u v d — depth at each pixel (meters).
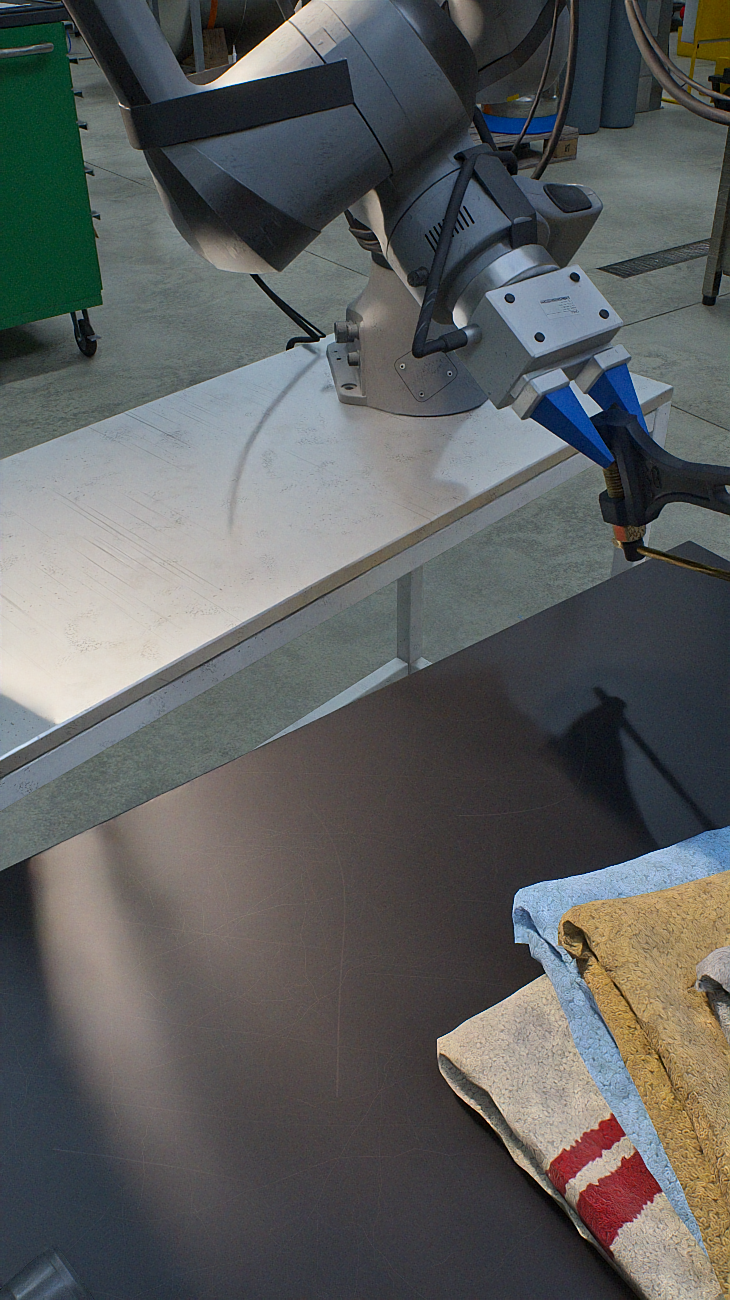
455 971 0.487
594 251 3.951
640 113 6.100
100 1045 0.459
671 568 0.753
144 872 0.538
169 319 3.438
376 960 0.493
